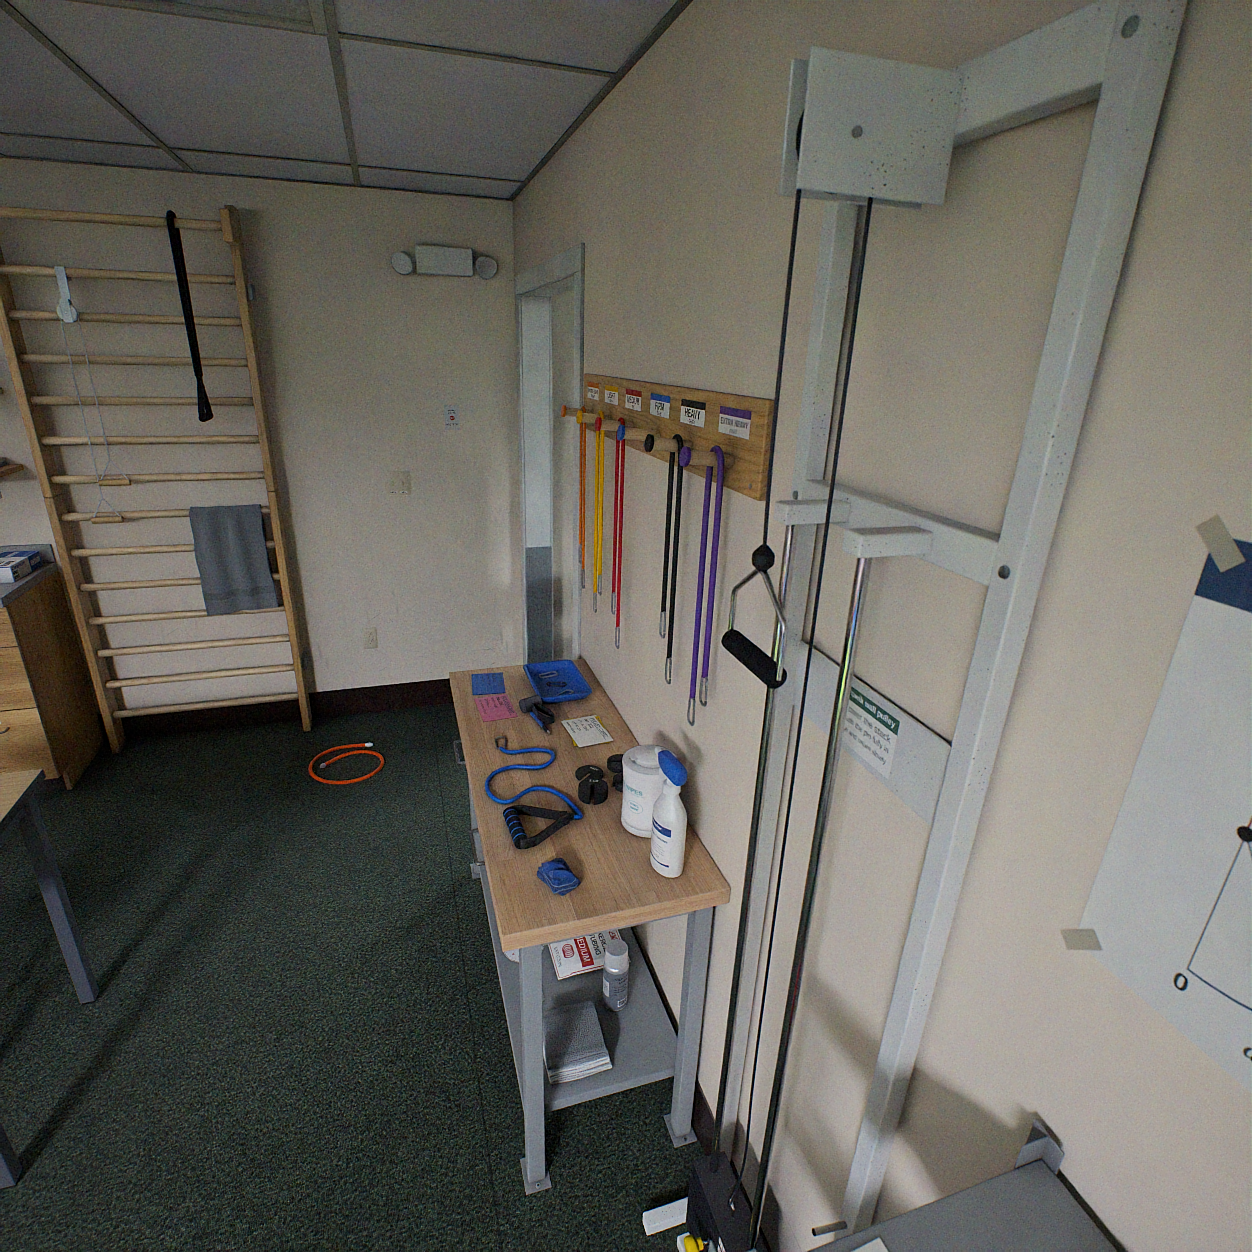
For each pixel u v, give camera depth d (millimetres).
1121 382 582
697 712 1527
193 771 3136
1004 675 688
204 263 2803
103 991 2063
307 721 3471
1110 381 591
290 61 1608
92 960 2164
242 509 3067
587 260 2040
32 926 2281
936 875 783
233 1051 1902
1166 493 556
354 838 2745
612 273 1832
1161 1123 600
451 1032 1979
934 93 651
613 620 2092
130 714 3233
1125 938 618
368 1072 1861
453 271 3019
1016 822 725
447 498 3422
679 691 1620
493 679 2288
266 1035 1950
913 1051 883
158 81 1748
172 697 3365
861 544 721
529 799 1687
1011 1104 761
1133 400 574
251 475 3033
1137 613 586
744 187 1147
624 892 1406
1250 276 488
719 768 1439
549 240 2465
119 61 1625
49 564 2972
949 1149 863
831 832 1060
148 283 2772
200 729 3454
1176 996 578
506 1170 1647
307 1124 1730
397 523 3393
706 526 1283
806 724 1103
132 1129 1702
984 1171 808
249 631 3364
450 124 2037
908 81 640
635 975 1940
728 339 1245
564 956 1964
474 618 3684
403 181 2771
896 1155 968
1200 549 535
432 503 3409
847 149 645
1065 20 555
